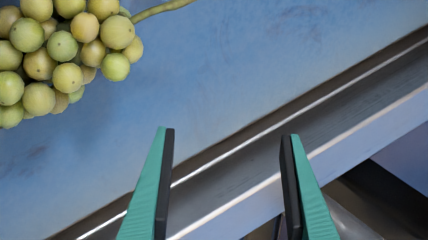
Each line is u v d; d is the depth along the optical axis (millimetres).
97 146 385
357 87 473
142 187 144
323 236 133
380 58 493
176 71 392
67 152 376
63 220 393
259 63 422
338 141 439
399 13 470
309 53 441
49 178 377
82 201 394
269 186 422
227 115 426
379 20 462
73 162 380
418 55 488
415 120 472
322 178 445
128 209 137
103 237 406
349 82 479
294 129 451
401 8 469
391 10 465
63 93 325
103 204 403
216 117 422
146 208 138
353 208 758
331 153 440
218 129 426
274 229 888
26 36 298
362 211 748
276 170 425
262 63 423
